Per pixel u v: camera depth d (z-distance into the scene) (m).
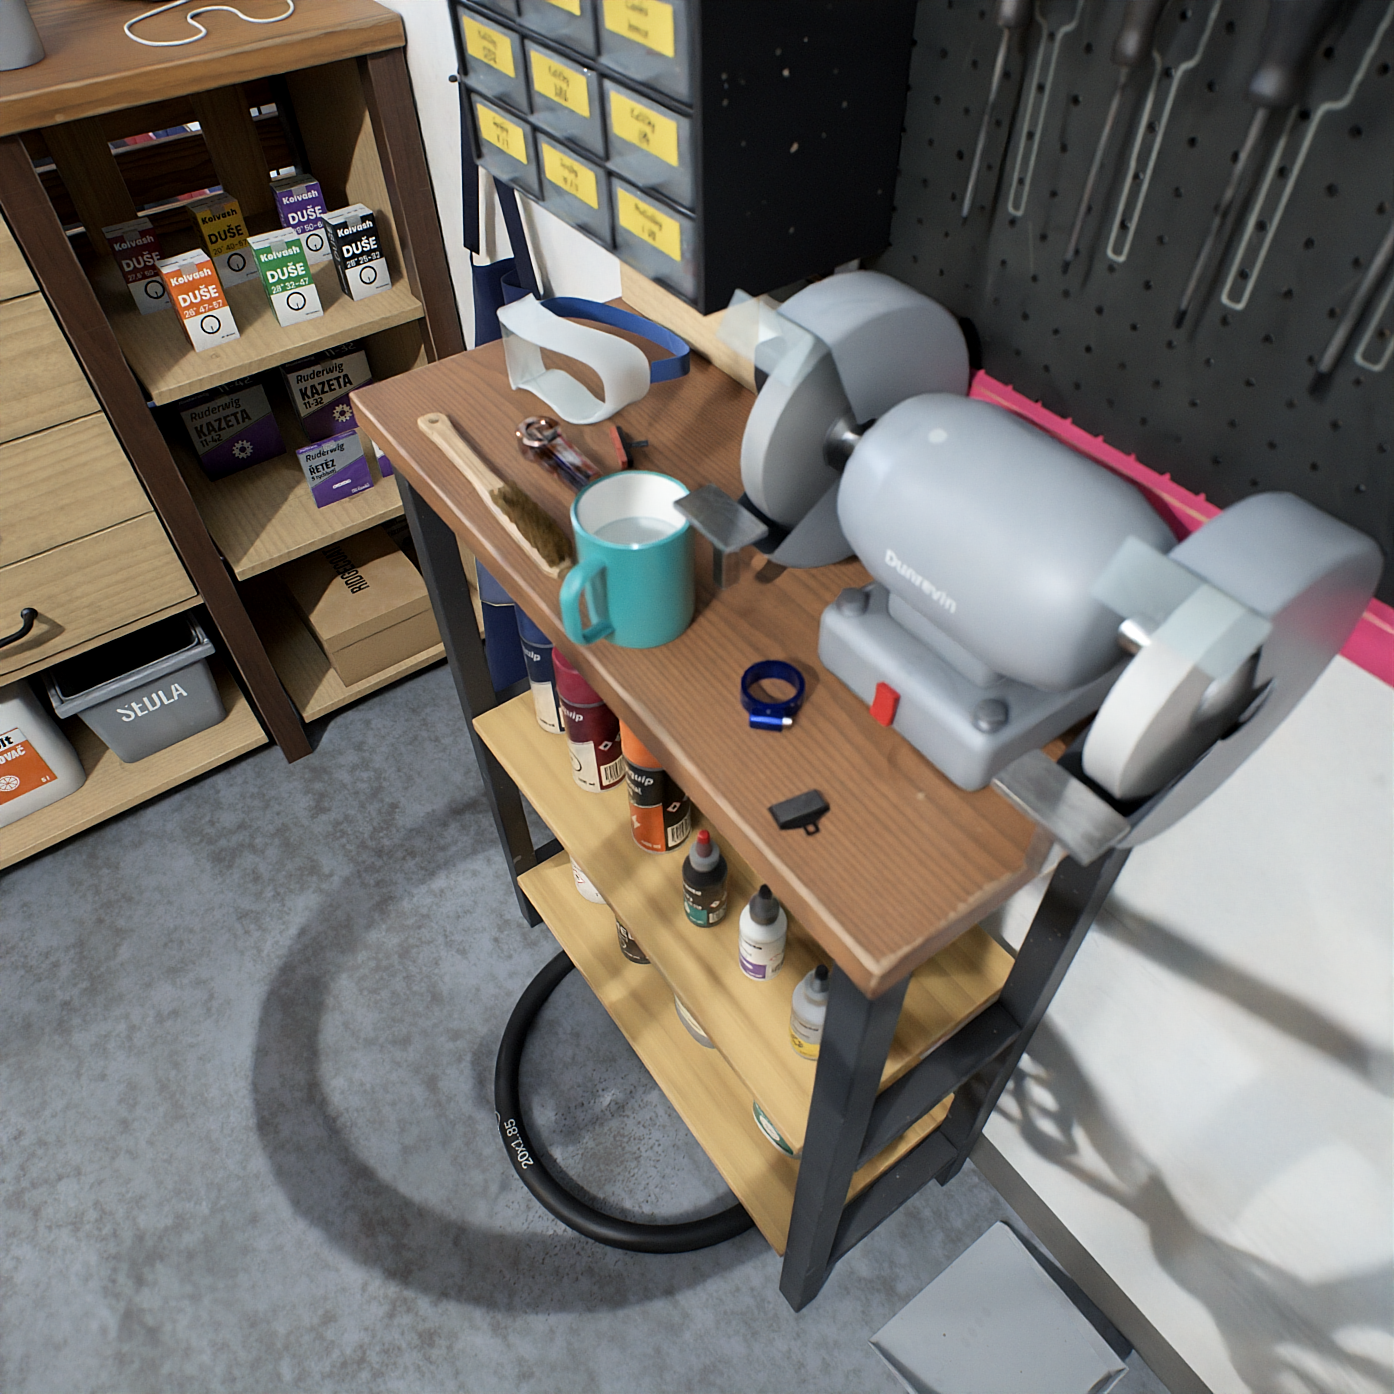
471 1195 1.371
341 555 1.917
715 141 0.586
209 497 1.699
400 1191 1.376
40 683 1.892
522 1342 1.257
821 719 0.672
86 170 1.532
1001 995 0.998
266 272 1.393
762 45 0.567
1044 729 0.622
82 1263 1.325
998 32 0.577
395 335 1.715
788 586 0.758
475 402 0.932
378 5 1.250
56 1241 1.343
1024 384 0.676
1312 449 0.537
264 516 1.663
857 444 0.653
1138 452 0.627
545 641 1.109
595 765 1.130
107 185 1.559
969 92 0.610
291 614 2.002
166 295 1.483
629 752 0.995
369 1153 1.409
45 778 1.666
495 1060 1.493
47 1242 1.342
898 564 0.585
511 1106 1.417
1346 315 0.450
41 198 1.141
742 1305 1.278
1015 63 0.577
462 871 1.708
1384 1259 0.804
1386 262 0.431
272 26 1.202
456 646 1.160
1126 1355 1.235
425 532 1.038
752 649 0.716
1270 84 0.433
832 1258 1.184
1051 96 0.568
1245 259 0.521
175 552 1.487
